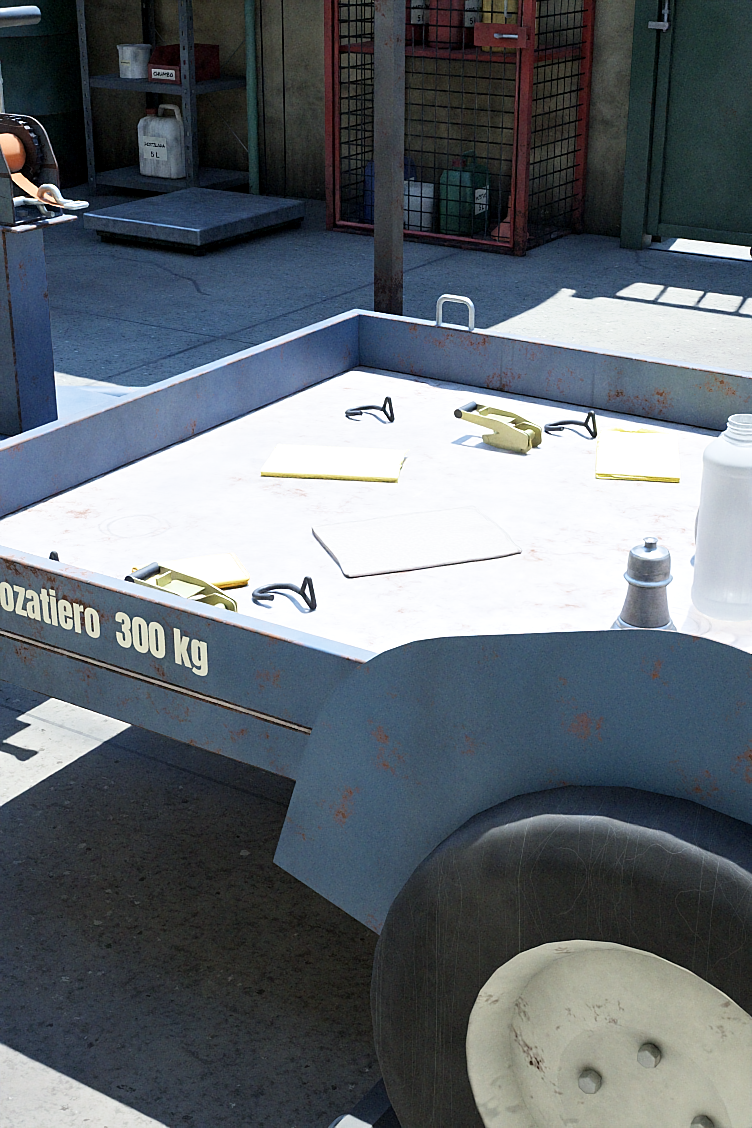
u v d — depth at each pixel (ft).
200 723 5.382
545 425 7.866
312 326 8.533
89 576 5.492
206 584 5.847
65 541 6.558
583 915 4.047
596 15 17.697
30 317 7.724
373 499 7.007
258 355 8.088
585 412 8.147
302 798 4.719
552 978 4.303
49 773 7.433
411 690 4.358
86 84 20.113
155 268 16.909
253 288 16.112
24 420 7.839
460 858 4.221
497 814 4.207
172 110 21.251
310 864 4.792
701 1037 4.056
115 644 5.481
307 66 19.907
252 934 6.311
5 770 7.457
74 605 5.525
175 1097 5.473
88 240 18.178
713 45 16.734
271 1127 5.343
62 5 20.429
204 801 7.212
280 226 18.525
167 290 16.023
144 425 7.453
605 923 4.021
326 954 6.195
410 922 4.377
